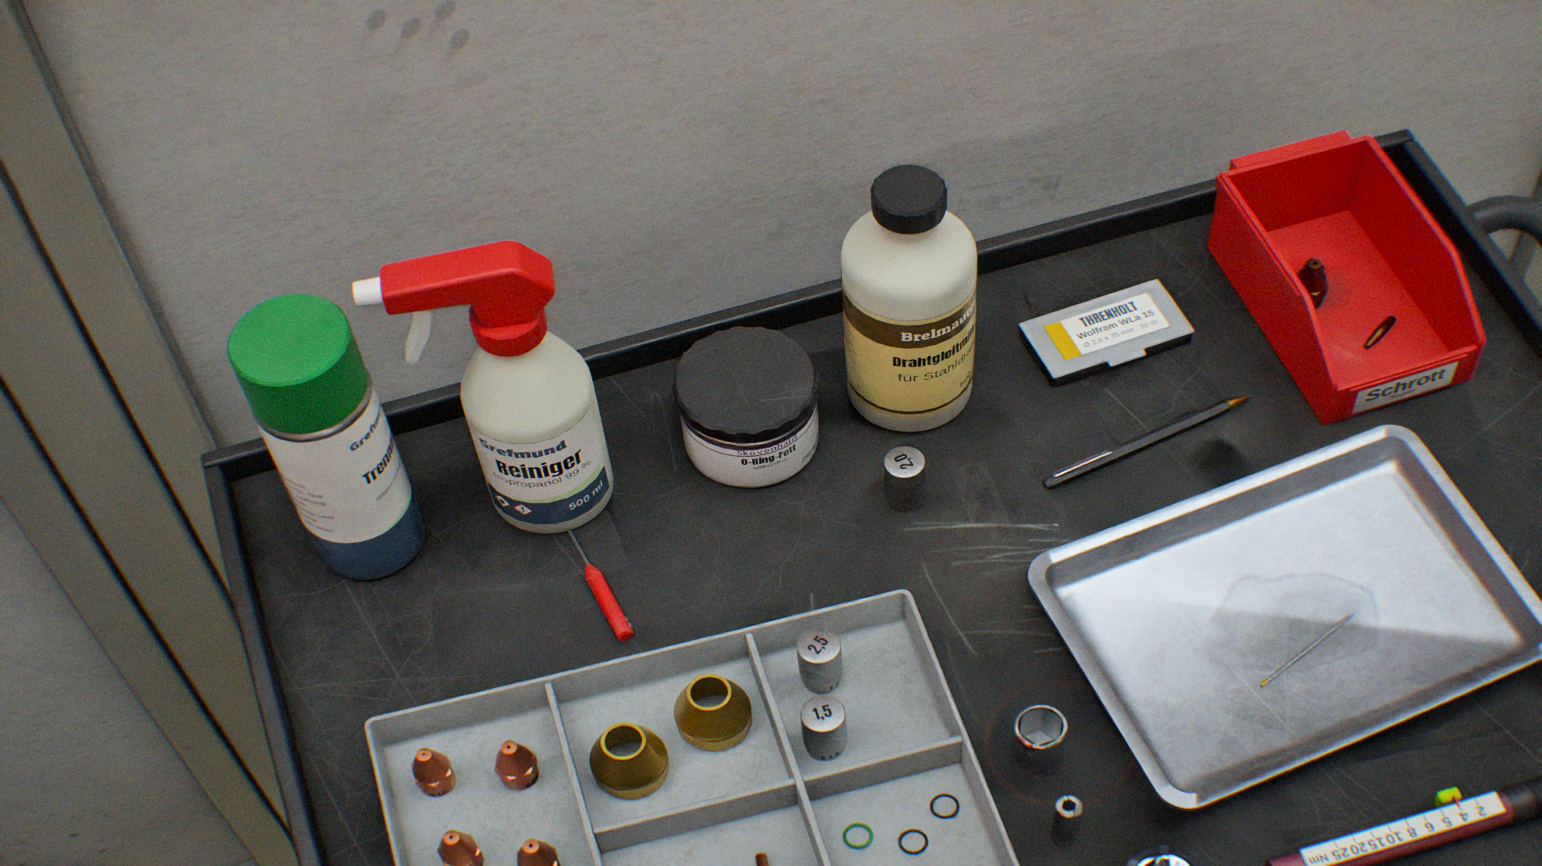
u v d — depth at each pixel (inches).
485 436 44.35
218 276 49.65
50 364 49.16
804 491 47.73
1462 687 42.52
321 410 41.24
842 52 50.21
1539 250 66.98
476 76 47.06
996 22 51.00
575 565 46.81
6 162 43.48
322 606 46.46
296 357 40.63
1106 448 48.02
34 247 45.89
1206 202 51.94
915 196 43.15
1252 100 56.73
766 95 50.63
